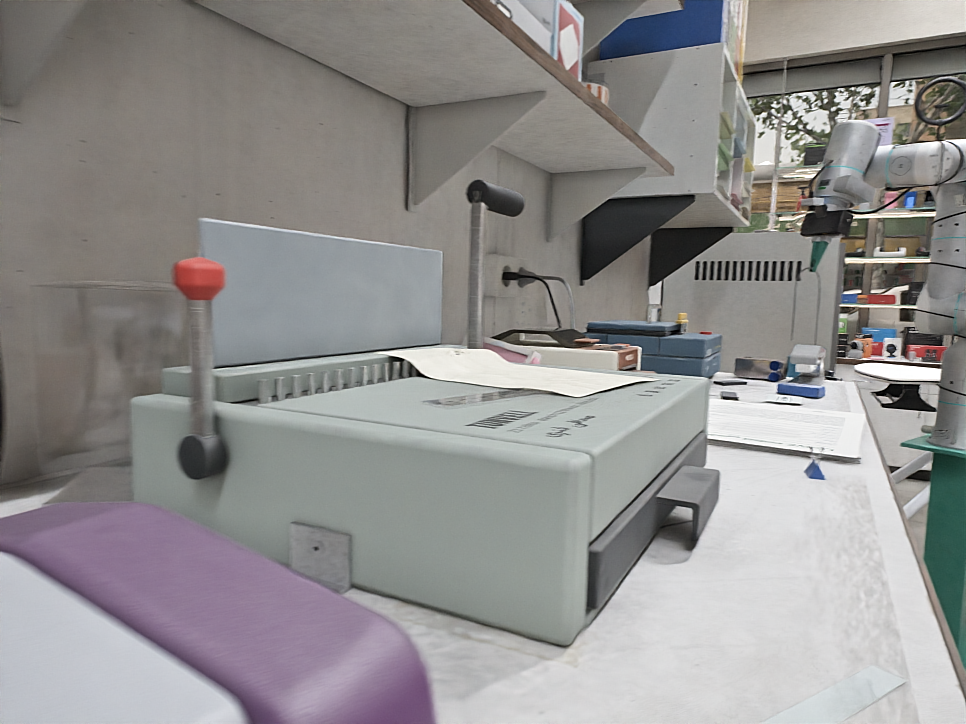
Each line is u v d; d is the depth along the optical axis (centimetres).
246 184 70.8
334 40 71.3
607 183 138.5
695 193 151.2
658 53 152.0
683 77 149.9
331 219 83.1
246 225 45.4
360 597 33.5
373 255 58.1
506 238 128.2
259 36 71.0
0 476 51.6
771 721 24.5
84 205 55.8
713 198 157.4
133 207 59.7
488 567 30.3
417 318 65.1
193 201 65.1
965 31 411.4
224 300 44.1
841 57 448.3
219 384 41.2
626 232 160.5
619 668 27.7
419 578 32.2
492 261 115.9
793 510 49.4
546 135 110.5
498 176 123.4
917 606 34.3
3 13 48.1
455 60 76.3
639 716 24.6
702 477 45.2
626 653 28.9
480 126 91.2
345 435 33.7
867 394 405.2
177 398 41.4
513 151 123.4
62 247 54.5
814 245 161.1
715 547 41.6
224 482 38.1
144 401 41.0
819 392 107.2
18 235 51.5
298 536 35.3
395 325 61.9
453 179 108.9
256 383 43.7
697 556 40.0
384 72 81.2
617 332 126.9
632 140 113.1
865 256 450.7
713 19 149.1
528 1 90.8
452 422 36.0
